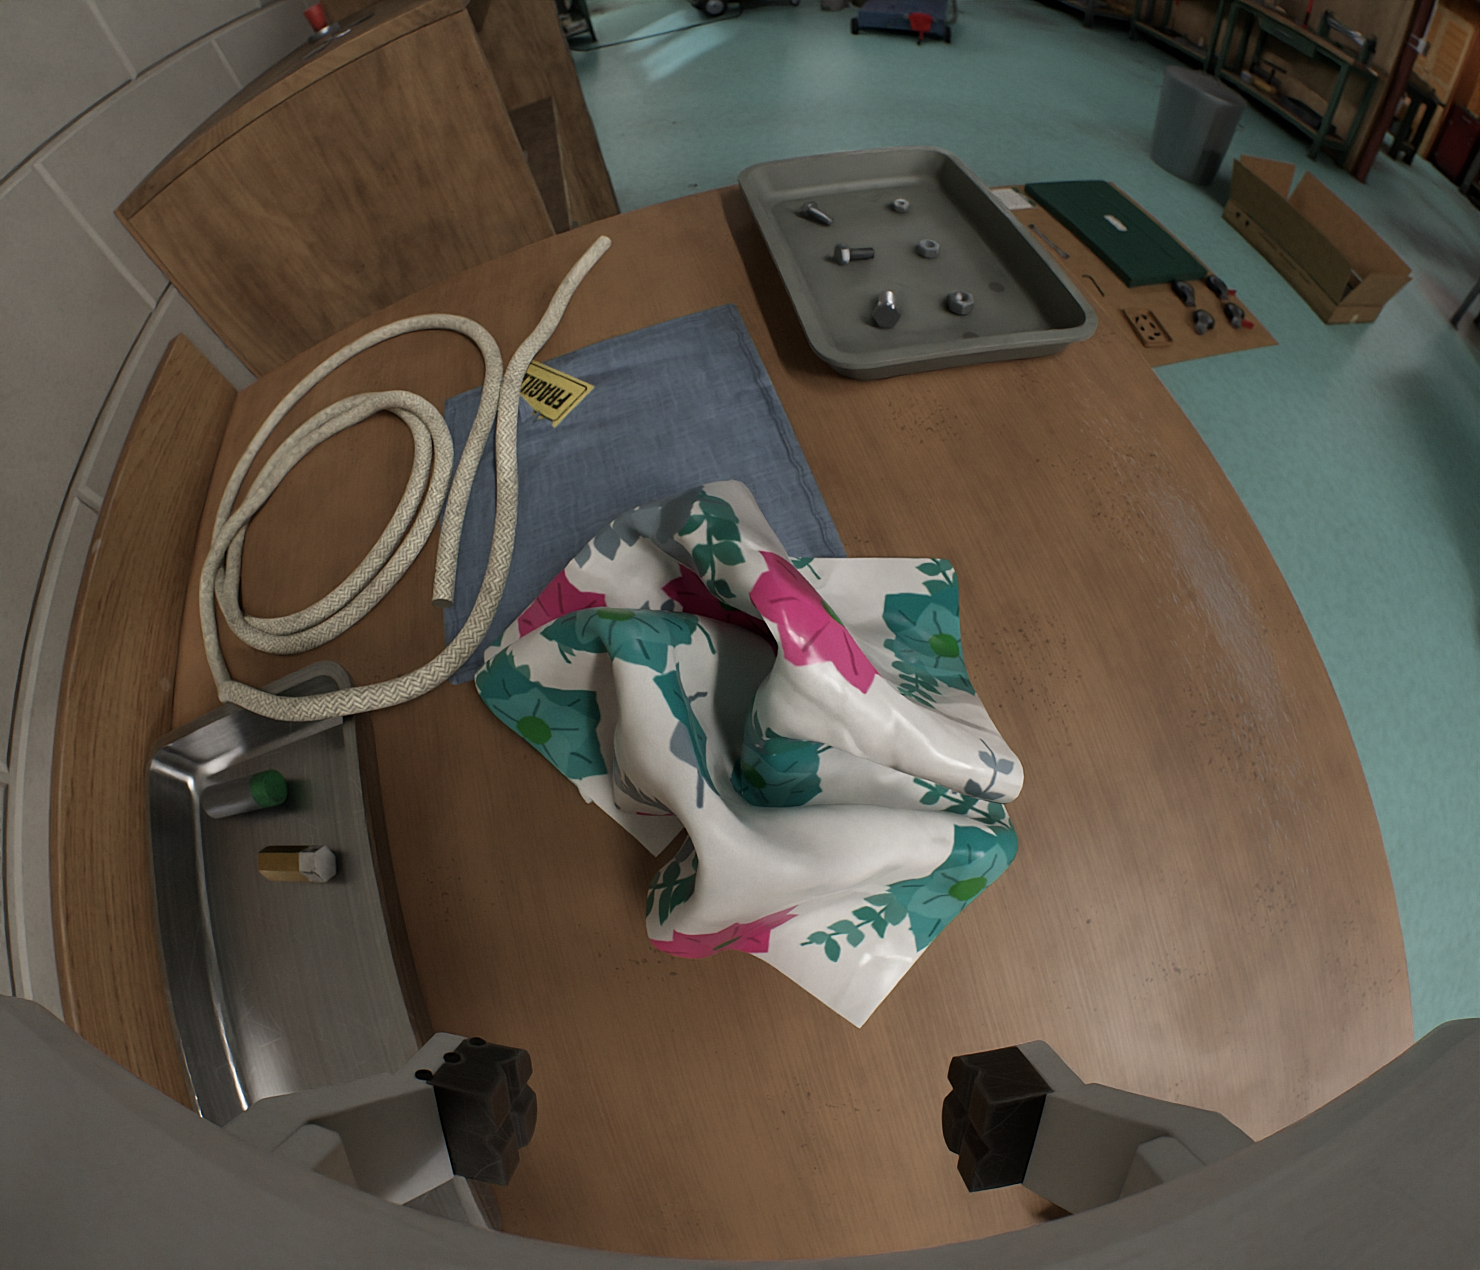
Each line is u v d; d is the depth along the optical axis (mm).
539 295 390
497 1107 62
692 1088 202
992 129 1989
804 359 332
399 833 257
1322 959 173
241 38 366
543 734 241
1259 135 2060
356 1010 222
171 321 350
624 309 369
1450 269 1557
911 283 347
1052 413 299
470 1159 59
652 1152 192
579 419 334
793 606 183
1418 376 1292
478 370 367
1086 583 262
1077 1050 187
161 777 256
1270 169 1430
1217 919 195
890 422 308
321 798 266
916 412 308
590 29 3093
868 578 274
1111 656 247
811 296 349
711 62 2605
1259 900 193
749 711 209
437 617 298
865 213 383
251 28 379
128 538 285
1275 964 180
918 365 305
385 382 382
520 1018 220
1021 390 307
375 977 229
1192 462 278
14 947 132
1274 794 210
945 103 2124
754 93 2308
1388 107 1317
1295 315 1440
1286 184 1480
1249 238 1592
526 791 258
